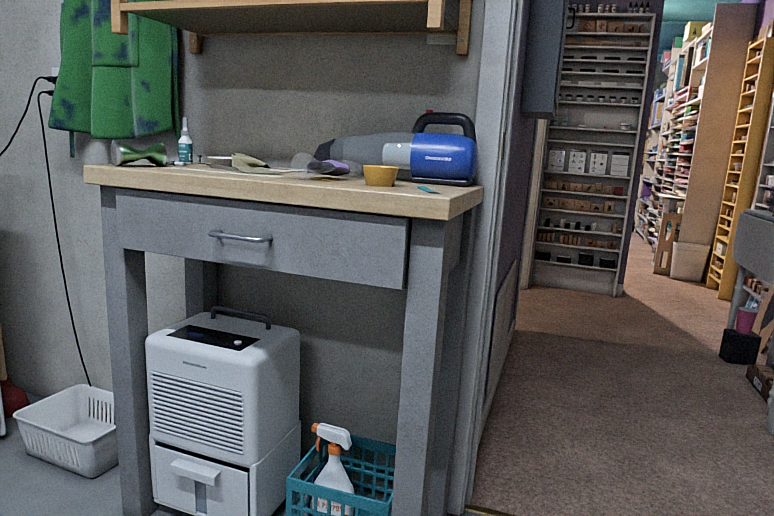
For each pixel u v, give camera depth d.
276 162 1.314
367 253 0.889
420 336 0.907
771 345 2.343
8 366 1.793
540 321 2.933
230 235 0.924
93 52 1.342
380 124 1.212
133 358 1.142
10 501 1.253
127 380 1.147
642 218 6.264
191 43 1.301
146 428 1.206
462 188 1.024
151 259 1.497
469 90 1.136
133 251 1.107
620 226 3.499
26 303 1.702
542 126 3.375
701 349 2.632
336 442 1.200
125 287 1.099
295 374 1.262
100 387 1.663
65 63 1.384
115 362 1.149
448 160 1.043
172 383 1.150
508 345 2.443
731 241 3.565
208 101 1.342
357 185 0.936
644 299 3.530
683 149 4.427
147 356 1.161
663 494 1.453
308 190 0.889
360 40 1.190
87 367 1.665
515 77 1.138
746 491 1.480
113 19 1.070
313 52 1.230
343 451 1.413
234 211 0.956
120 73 1.362
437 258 0.872
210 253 0.990
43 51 1.484
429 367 0.913
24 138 1.569
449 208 0.822
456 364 1.170
